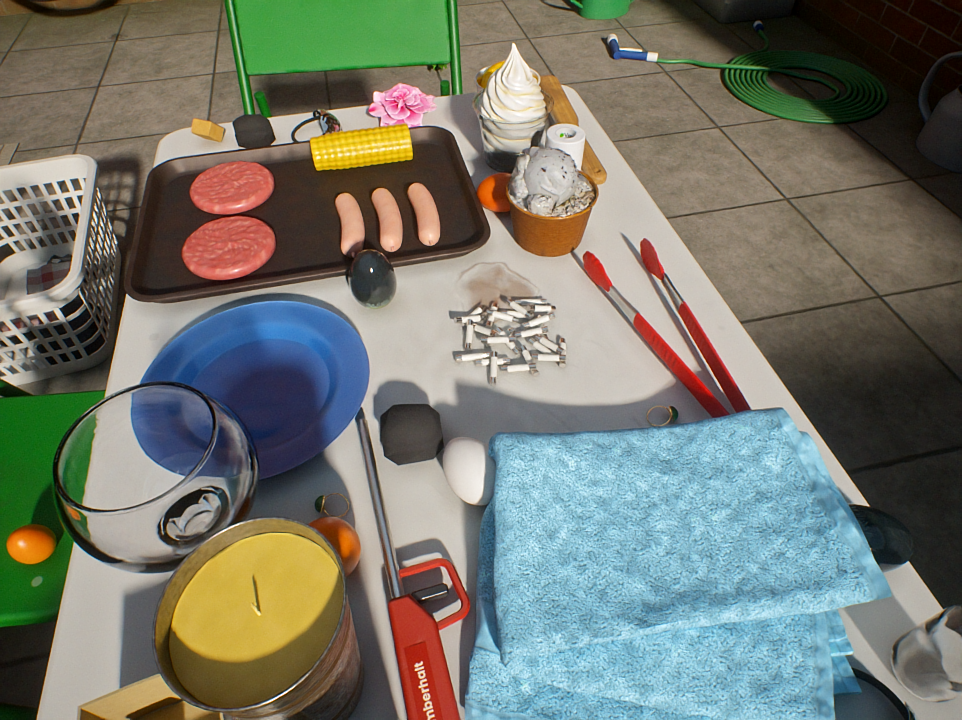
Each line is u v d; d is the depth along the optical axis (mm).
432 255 645
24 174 1627
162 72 2578
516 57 696
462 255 667
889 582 435
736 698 373
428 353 582
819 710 362
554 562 413
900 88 2399
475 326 594
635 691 377
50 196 1679
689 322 581
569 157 618
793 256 1756
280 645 290
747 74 2458
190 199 746
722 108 2316
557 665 382
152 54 2695
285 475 498
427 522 470
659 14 2906
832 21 2670
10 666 1074
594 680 378
